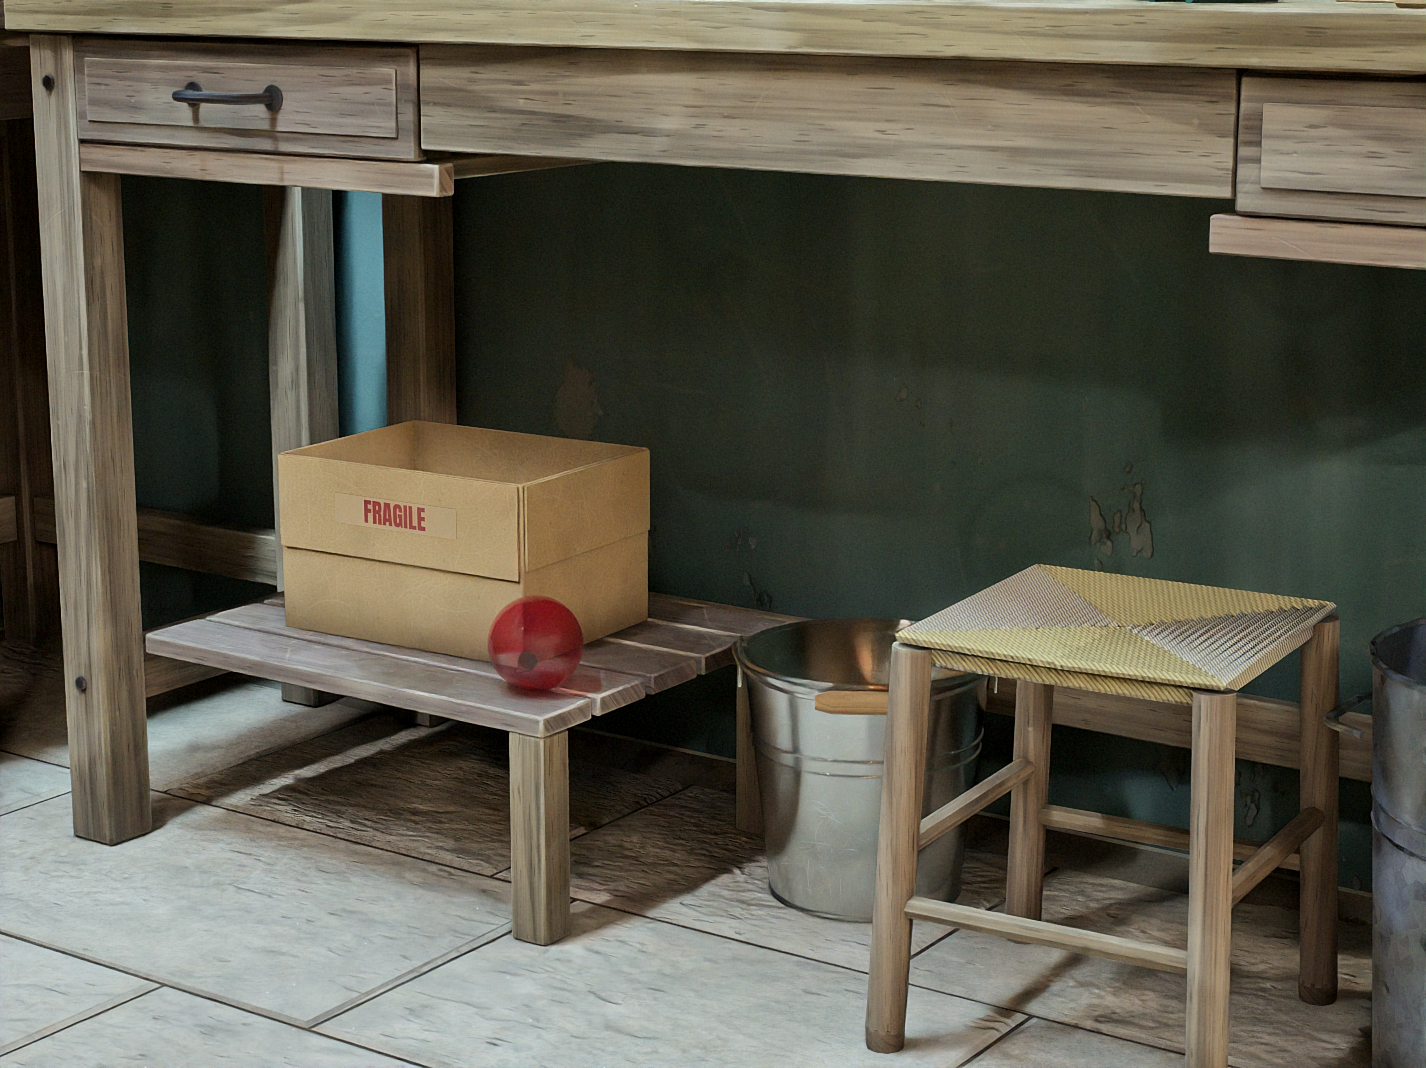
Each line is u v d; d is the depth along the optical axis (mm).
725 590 2885
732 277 2803
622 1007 2267
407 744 3006
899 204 2670
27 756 2971
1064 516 2627
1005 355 2632
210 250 3240
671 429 2886
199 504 3333
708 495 2874
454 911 2490
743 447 2836
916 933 2437
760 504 2837
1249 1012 2257
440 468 2793
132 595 2640
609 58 2133
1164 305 2523
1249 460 2502
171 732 3049
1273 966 2359
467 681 2467
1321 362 2443
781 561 2835
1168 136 1868
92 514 2585
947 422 2685
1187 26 1818
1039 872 2395
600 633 2617
